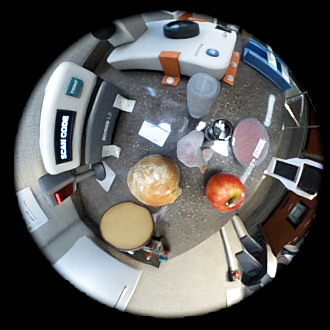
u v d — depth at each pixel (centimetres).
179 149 12.2
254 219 104.1
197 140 10.8
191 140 11.0
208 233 19.4
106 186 22.0
